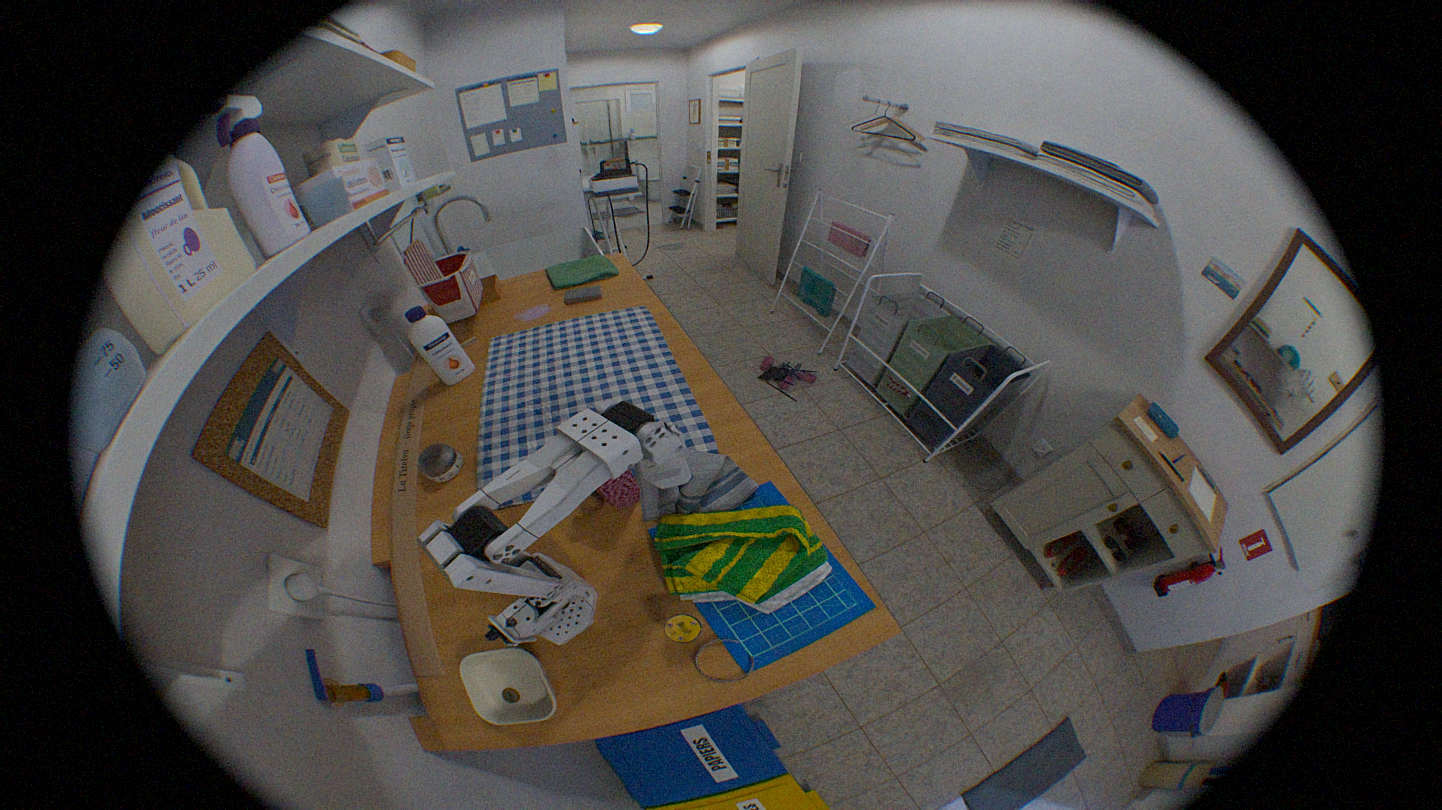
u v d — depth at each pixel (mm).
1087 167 429
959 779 590
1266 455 319
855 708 876
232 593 112
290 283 233
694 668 330
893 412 1749
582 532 436
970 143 659
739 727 555
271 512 219
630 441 234
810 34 813
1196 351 520
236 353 191
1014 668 900
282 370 278
